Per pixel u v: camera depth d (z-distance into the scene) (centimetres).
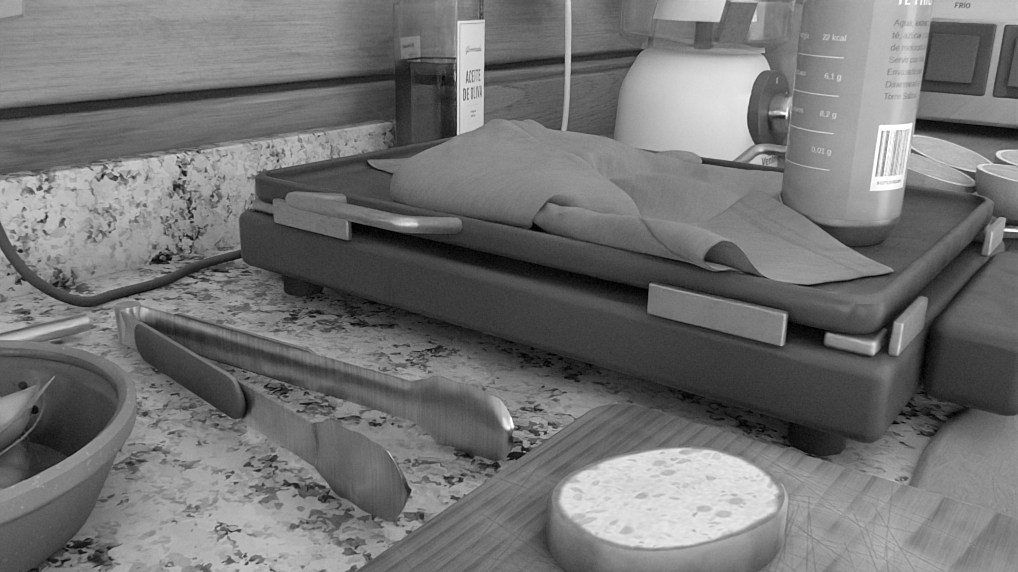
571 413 41.6
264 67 68.5
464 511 30.6
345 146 73.7
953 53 108.2
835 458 38.1
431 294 47.2
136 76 60.4
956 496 35.1
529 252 43.2
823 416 36.2
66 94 56.9
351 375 40.3
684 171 56.8
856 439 35.8
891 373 34.9
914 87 43.0
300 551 31.1
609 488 29.2
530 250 43.2
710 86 76.2
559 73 99.9
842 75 42.5
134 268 60.6
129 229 59.8
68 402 36.1
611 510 28.0
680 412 41.9
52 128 56.5
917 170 65.7
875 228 44.5
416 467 36.6
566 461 33.9
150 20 60.4
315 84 73.6
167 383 43.7
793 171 45.6
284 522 32.7
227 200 65.6
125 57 59.5
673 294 38.5
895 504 31.4
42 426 36.4
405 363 46.6
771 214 46.2
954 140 107.6
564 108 93.1
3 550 27.6
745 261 37.3
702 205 48.2
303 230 52.2
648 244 38.9
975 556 28.6
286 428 36.6
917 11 41.5
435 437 38.4
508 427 35.7
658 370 40.2
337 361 40.8
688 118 76.7
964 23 107.3
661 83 77.6
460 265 46.0
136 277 58.8
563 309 42.5
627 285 43.2
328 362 41.0
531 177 46.2
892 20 41.3
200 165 63.2
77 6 56.3
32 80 55.0
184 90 63.6
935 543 29.3
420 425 38.7
